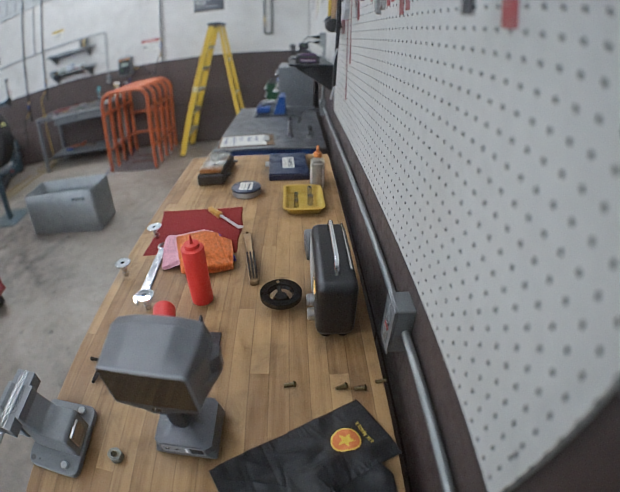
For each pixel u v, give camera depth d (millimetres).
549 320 230
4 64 3831
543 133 227
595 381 168
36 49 3856
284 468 527
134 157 4672
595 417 175
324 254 793
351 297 719
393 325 627
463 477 369
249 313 855
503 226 303
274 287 888
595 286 179
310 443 570
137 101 4679
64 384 621
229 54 4232
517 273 280
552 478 203
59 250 2660
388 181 728
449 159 419
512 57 248
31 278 2308
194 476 501
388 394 781
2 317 1900
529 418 238
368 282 1052
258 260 1039
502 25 249
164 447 516
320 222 1228
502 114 285
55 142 4839
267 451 554
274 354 751
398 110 623
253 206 1324
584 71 165
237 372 705
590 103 167
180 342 436
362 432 590
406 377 660
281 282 894
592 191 180
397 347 665
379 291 909
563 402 198
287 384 676
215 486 489
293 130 2235
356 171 1215
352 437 576
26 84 4116
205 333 467
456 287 412
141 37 4128
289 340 786
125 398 427
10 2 3189
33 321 1918
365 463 524
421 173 527
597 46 144
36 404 467
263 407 636
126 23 3960
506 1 230
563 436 189
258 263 1027
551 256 230
